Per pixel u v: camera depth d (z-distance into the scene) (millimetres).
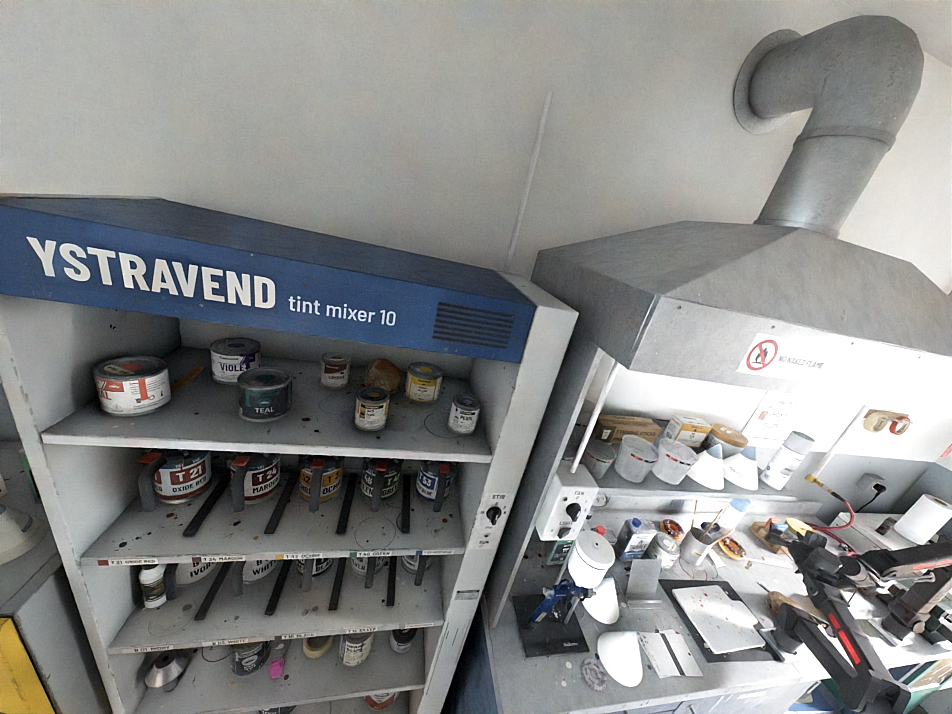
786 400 1476
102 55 685
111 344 691
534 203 951
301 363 969
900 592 1392
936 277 1347
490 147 873
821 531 1754
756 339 578
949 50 948
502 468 797
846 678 917
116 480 757
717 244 679
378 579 1074
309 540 822
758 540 1585
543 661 938
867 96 680
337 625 941
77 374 627
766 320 565
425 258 885
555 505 753
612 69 853
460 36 772
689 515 1631
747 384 619
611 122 902
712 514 1678
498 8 764
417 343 631
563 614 1061
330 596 1002
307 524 858
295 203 847
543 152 901
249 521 833
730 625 1150
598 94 869
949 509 1637
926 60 987
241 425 690
